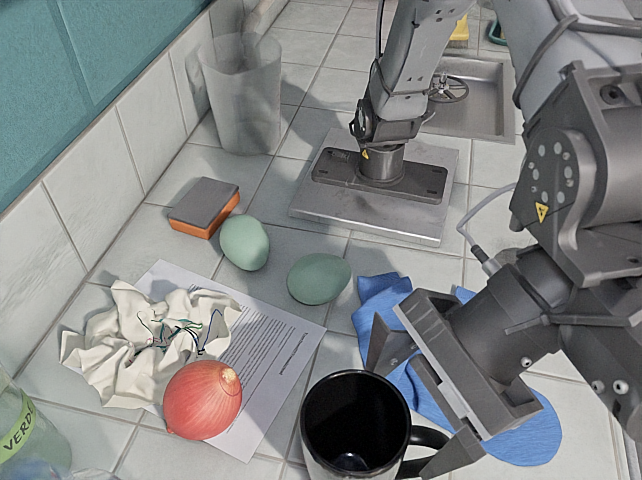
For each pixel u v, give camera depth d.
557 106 0.263
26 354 0.551
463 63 1.035
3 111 0.480
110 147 0.635
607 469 0.472
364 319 0.567
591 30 0.246
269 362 0.549
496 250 0.664
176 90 0.773
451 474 0.469
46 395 0.523
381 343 0.366
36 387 0.529
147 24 0.688
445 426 0.498
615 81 0.255
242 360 0.550
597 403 0.517
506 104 0.907
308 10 1.197
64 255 0.584
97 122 0.602
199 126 0.862
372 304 0.572
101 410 0.512
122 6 0.628
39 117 0.526
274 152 0.811
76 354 0.503
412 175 0.731
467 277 0.632
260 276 0.633
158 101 0.727
